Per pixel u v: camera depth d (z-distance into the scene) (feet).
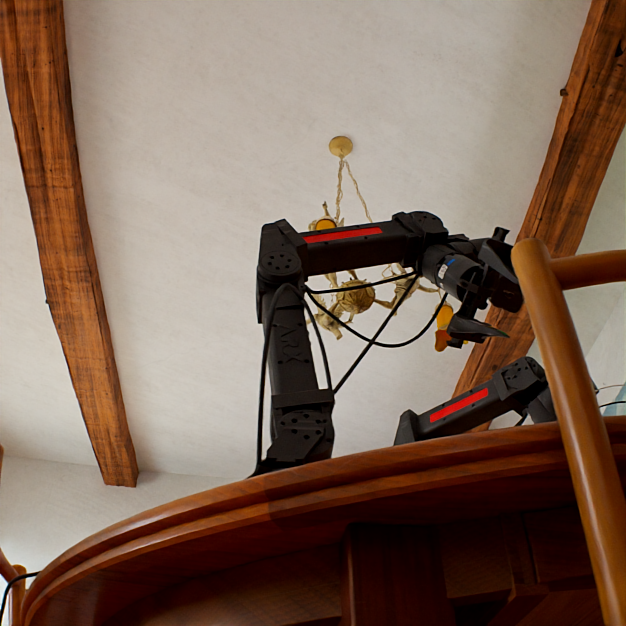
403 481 1.514
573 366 1.405
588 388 1.378
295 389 2.273
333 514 1.565
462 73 8.955
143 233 11.046
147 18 8.221
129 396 14.402
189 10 8.177
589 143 9.312
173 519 1.689
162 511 1.714
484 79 9.016
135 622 2.023
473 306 2.747
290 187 10.438
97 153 9.820
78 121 9.369
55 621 2.315
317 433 2.100
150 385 14.112
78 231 10.420
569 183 9.908
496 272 2.779
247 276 11.833
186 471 17.047
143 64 8.747
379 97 9.267
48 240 10.522
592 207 10.148
